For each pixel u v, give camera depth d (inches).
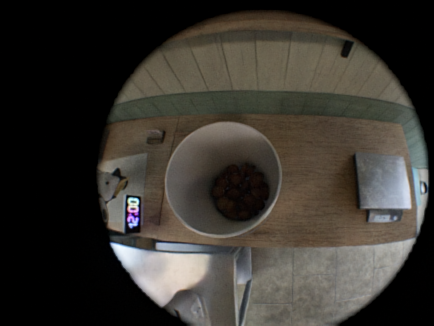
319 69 20.76
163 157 29.75
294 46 17.53
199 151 18.25
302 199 27.19
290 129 30.91
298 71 21.45
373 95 24.41
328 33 8.35
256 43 17.34
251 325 48.00
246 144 19.51
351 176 28.16
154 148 30.35
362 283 51.13
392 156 27.07
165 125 31.77
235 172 24.76
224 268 23.56
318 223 26.06
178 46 16.82
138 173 28.84
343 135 30.45
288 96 26.54
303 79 22.89
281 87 24.81
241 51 18.48
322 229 25.78
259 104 29.28
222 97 27.45
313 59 19.21
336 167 28.67
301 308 49.63
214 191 24.04
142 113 31.01
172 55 18.12
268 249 55.64
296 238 25.49
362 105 27.45
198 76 22.43
